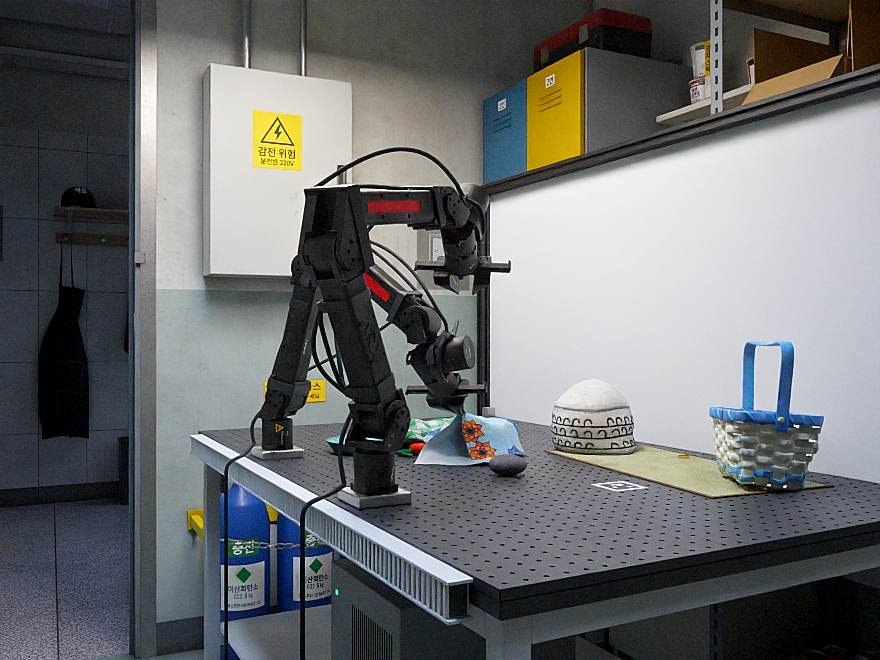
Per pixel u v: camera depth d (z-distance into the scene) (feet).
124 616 9.020
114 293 15.412
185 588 8.038
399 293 4.935
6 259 14.608
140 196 7.842
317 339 8.632
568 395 5.571
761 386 5.080
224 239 7.810
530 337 7.331
